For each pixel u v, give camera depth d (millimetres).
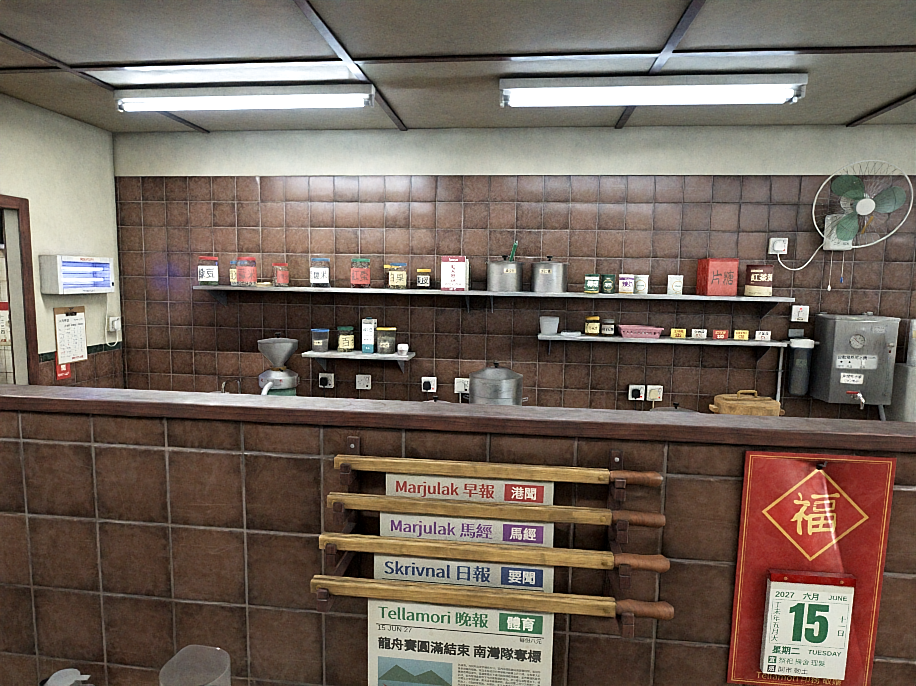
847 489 963
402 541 939
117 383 3662
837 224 3068
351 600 1094
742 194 3176
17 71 2445
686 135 3175
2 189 2809
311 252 3487
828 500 968
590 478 969
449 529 974
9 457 1144
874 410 3222
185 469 1103
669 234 3243
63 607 1168
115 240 3604
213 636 1136
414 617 912
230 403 1080
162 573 1134
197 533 1115
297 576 1101
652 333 3147
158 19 1948
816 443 955
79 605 1164
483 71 2391
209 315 3605
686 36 2011
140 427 1104
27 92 2768
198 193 3526
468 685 915
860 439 946
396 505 971
